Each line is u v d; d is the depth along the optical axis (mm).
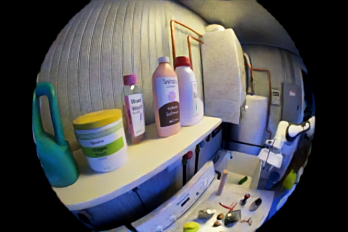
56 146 109
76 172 138
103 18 223
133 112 280
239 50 647
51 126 171
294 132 294
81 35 190
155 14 389
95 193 120
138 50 381
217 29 692
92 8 146
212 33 608
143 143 311
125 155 219
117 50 318
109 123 178
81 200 89
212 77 719
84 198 97
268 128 1273
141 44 384
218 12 578
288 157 974
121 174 183
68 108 225
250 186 833
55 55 129
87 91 270
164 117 326
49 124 164
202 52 709
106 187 142
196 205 541
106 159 177
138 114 295
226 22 730
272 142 466
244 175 1085
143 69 416
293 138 295
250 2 219
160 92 308
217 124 436
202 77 770
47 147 82
